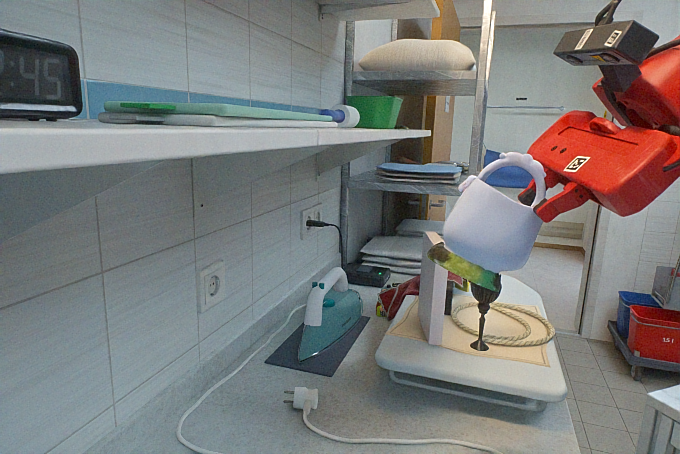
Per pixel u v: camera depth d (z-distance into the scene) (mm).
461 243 490
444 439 708
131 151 235
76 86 443
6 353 487
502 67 5304
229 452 674
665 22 2642
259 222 1007
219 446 686
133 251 650
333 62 1355
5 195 386
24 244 494
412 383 857
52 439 552
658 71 423
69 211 544
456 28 2715
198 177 768
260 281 1040
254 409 777
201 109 424
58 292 540
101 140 217
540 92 5229
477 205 480
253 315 1023
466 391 850
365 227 1948
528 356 805
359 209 1827
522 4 2856
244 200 935
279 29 1008
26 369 511
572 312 3567
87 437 604
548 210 461
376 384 864
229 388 836
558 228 5437
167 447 680
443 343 844
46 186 368
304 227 1241
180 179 734
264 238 1038
